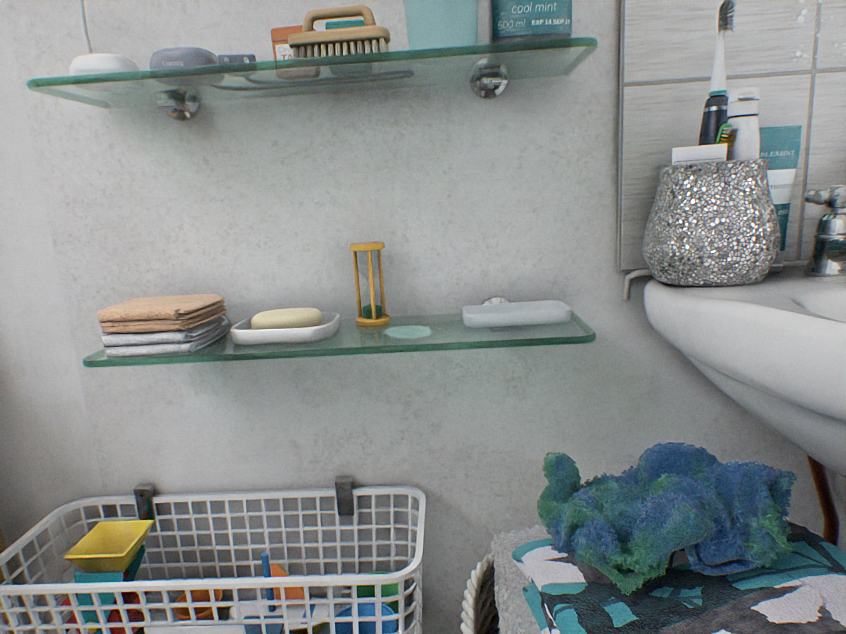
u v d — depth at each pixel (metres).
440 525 0.738
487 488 0.724
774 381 0.388
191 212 0.659
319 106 0.628
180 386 0.708
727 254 0.512
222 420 0.716
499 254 0.657
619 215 0.635
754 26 0.587
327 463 0.724
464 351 0.684
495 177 0.638
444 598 0.762
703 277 0.530
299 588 0.695
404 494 0.730
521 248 0.654
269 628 0.630
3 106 0.641
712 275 0.526
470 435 0.708
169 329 0.552
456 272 0.663
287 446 0.721
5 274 0.684
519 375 0.688
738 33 0.589
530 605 0.469
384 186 0.645
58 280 0.683
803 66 0.593
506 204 0.644
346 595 0.749
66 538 0.721
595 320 0.670
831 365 0.345
